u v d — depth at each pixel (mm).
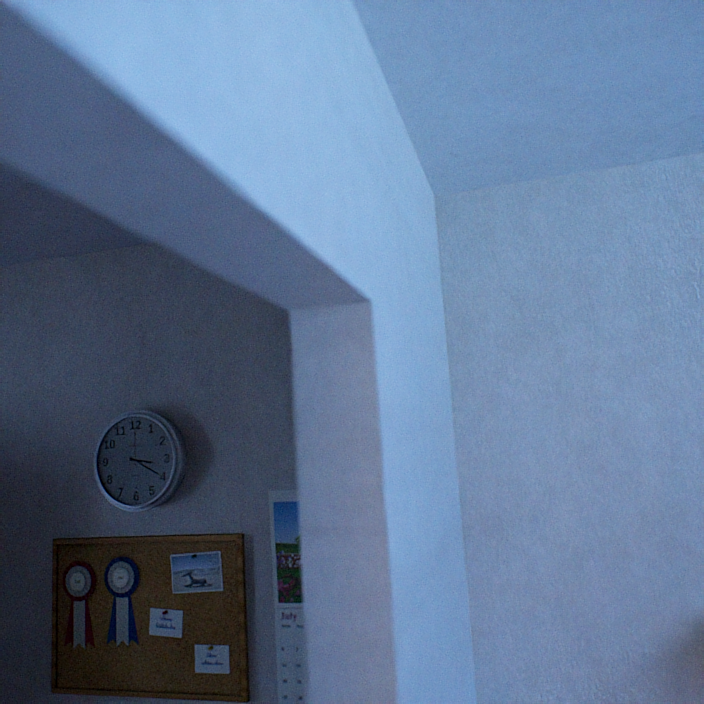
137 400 1877
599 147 1480
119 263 1956
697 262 1514
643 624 1446
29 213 1659
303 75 678
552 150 1480
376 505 842
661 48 1112
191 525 1779
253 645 1686
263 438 1754
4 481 1967
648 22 1040
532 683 1493
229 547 1729
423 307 1333
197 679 1705
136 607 1781
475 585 1555
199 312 1859
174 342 1868
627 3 990
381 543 834
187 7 435
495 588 1542
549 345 1581
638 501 1482
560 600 1499
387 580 826
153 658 1747
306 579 855
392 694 806
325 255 690
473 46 1074
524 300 1612
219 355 1823
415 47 1067
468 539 1573
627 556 1473
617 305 1550
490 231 1658
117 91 350
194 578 1744
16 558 1919
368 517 843
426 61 1108
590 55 1120
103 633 1798
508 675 1509
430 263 1508
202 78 447
